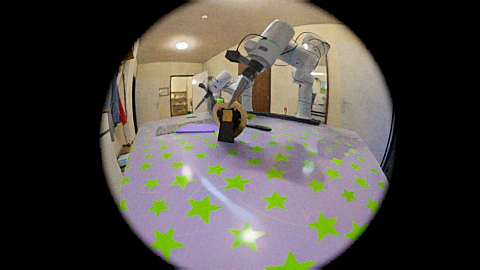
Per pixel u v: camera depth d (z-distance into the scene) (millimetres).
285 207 158
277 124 803
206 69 3721
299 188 200
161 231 89
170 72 3015
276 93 2152
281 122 888
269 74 2126
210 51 2803
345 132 669
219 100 1049
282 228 120
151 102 2725
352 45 738
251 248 93
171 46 1880
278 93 2123
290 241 98
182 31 1399
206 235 106
